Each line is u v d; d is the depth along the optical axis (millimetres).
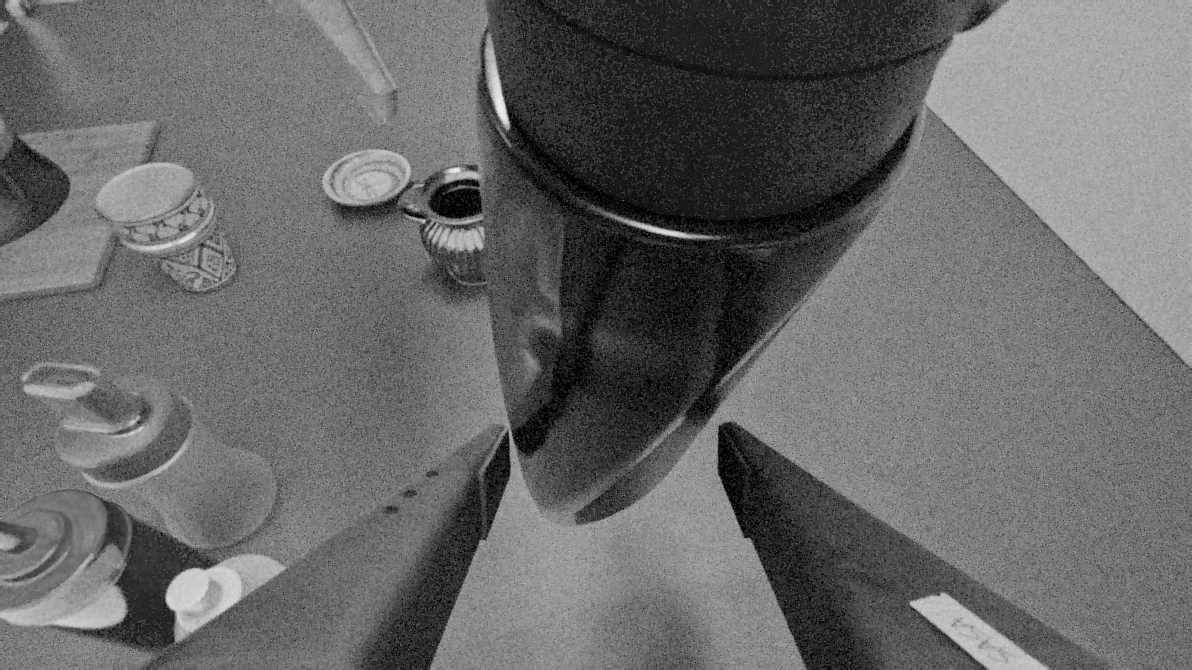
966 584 74
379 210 650
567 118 52
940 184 700
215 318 553
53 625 269
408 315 560
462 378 518
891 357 543
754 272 61
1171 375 537
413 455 473
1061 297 593
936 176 710
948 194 689
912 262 619
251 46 862
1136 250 571
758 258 59
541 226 64
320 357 529
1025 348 553
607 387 89
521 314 89
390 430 486
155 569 300
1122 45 553
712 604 409
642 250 59
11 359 520
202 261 539
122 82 796
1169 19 513
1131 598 418
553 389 97
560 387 95
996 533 444
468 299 574
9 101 763
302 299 570
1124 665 392
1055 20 611
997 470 476
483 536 118
